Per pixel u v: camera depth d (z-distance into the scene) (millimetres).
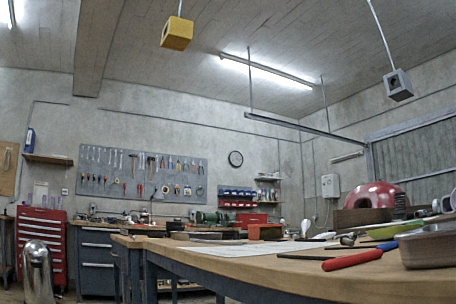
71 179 3195
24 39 2458
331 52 3092
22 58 2819
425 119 2964
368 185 1594
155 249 664
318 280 220
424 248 157
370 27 2510
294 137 5170
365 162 3865
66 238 2935
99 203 3317
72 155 3259
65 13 2232
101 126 3527
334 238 675
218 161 4284
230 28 2760
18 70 3007
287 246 547
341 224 901
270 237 899
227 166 4341
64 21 2350
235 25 2710
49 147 3116
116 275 1517
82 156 3280
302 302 236
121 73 3574
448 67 2586
